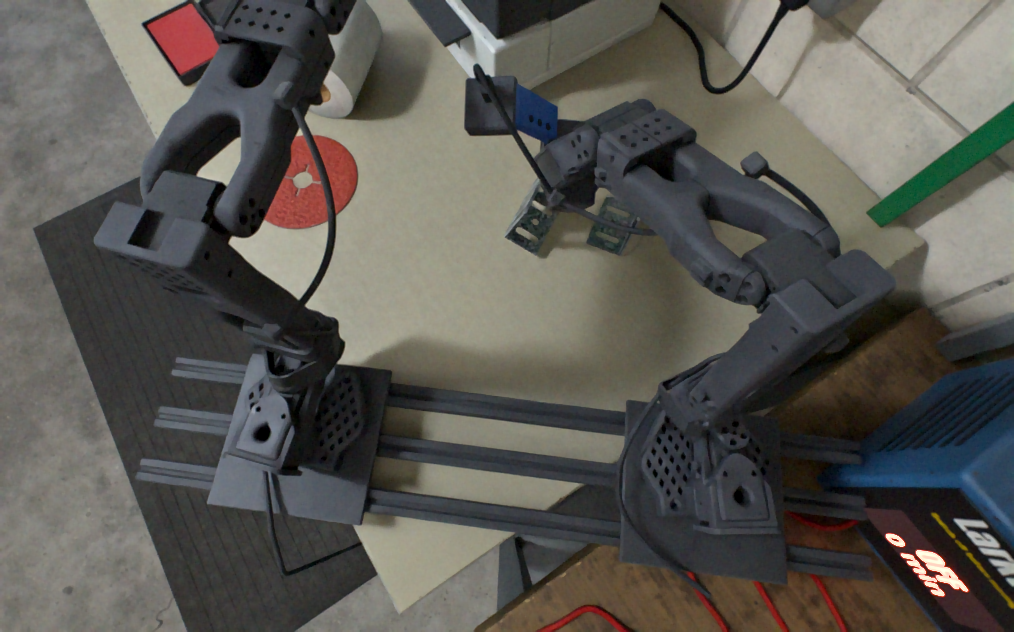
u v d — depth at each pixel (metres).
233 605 1.223
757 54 0.518
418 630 1.213
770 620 0.465
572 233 0.531
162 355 1.431
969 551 0.363
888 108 0.496
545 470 0.433
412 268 0.520
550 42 0.541
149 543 1.282
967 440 0.372
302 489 0.424
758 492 0.353
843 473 0.458
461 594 1.238
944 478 0.351
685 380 0.348
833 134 0.561
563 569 0.489
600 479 0.430
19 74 1.789
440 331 0.497
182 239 0.223
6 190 1.631
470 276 0.516
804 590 0.473
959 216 0.493
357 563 1.252
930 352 0.547
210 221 0.238
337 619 1.223
